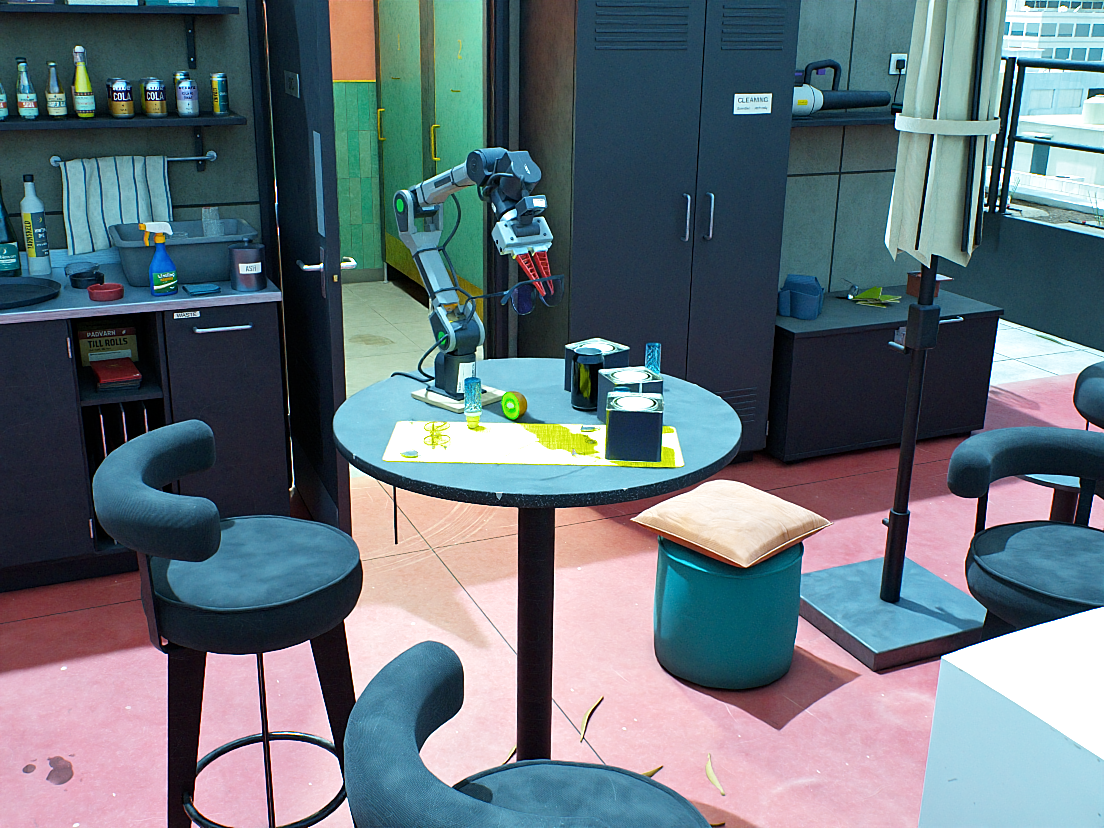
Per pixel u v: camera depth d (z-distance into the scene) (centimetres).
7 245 381.6
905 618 356.5
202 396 375.3
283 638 213.1
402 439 220.7
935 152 313.1
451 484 201.2
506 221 214.4
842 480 476.5
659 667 340.3
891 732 311.7
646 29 409.7
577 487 200.8
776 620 323.8
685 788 288.0
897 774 294.7
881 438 505.0
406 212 239.5
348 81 750.0
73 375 359.1
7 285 373.3
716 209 443.8
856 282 545.0
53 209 396.3
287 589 214.6
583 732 308.6
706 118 430.3
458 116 628.5
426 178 688.5
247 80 409.1
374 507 443.9
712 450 218.5
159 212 405.1
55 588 379.5
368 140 767.0
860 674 338.5
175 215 412.9
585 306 433.4
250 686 327.5
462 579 389.9
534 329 464.4
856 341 483.1
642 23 408.4
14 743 300.9
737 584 317.2
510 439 221.6
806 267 530.8
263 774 290.6
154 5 372.3
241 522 240.4
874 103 493.4
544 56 425.6
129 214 399.2
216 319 369.7
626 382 224.7
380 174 772.6
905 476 353.1
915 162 320.6
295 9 357.0
